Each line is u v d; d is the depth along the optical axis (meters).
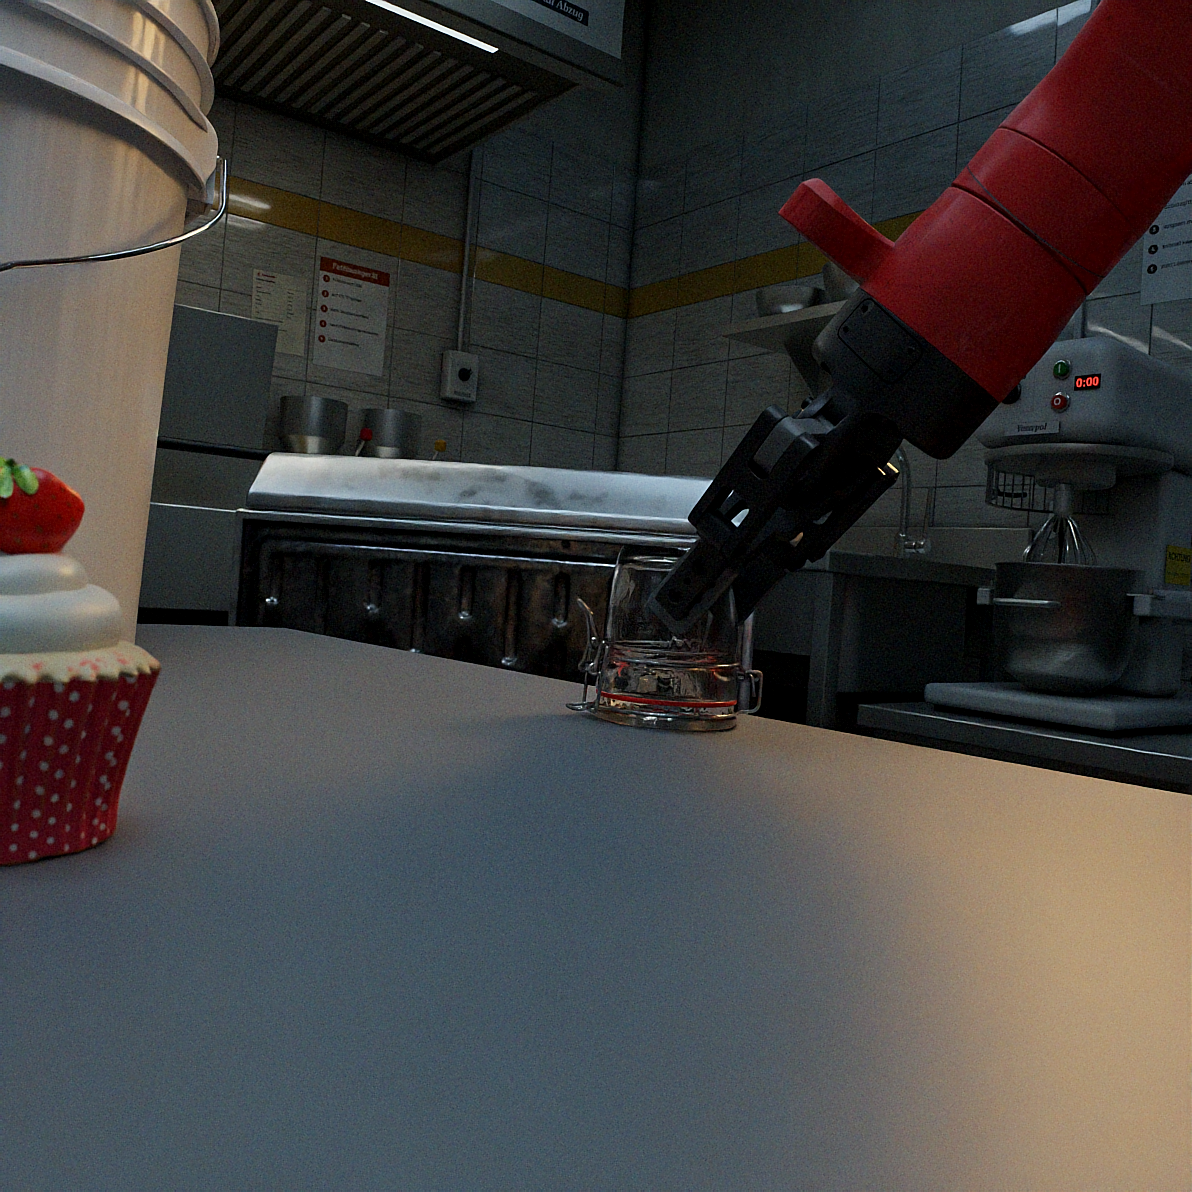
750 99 3.084
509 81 2.477
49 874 0.192
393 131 2.794
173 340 2.483
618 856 0.238
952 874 0.241
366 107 2.654
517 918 0.189
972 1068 0.138
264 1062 0.126
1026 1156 0.116
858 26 2.769
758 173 3.040
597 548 1.455
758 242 3.028
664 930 0.188
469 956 0.168
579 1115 0.119
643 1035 0.143
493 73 2.442
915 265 0.393
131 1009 0.138
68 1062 0.121
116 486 0.534
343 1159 0.106
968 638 2.430
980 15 2.470
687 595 0.436
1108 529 1.964
